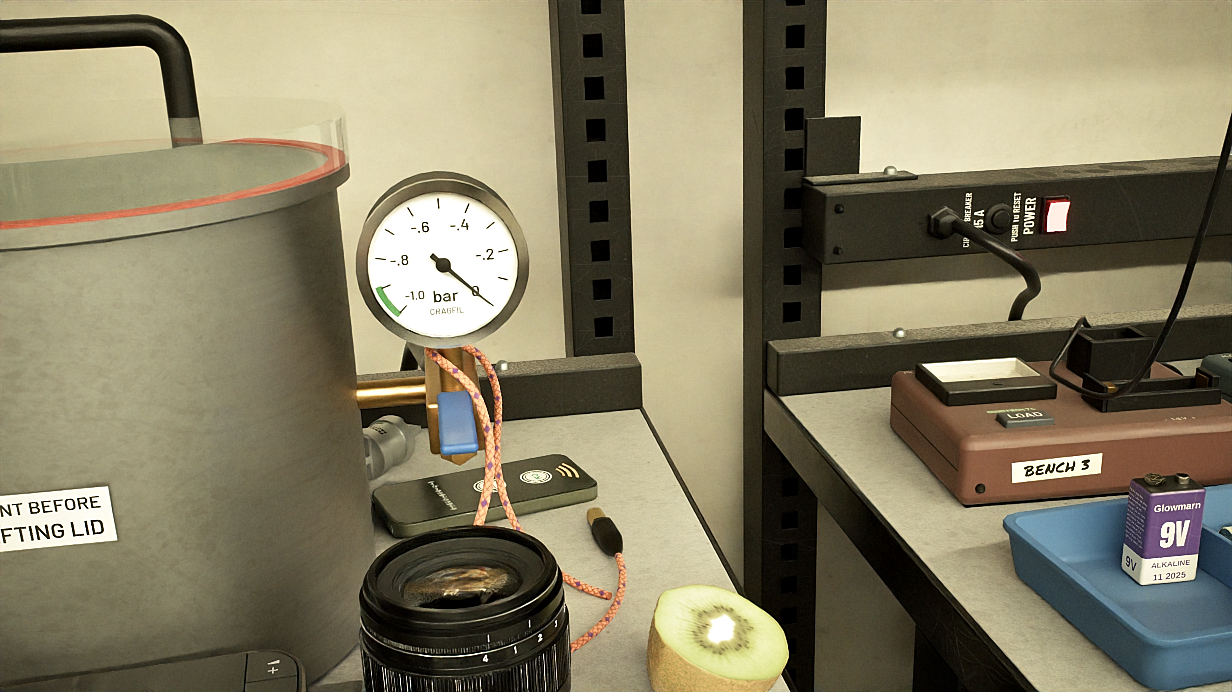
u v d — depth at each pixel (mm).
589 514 604
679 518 614
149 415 405
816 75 749
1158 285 988
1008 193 743
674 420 953
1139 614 502
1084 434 605
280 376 439
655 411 948
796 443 739
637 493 646
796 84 797
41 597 410
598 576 558
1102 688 459
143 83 815
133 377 399
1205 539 532
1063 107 928
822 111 756
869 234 736
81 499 401
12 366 385
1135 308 991
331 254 468
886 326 959
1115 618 458
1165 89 937
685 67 871
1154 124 945
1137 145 948
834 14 878
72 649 417
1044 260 964
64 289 383
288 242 435
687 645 428
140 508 411
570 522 614
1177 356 820
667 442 958
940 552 569
